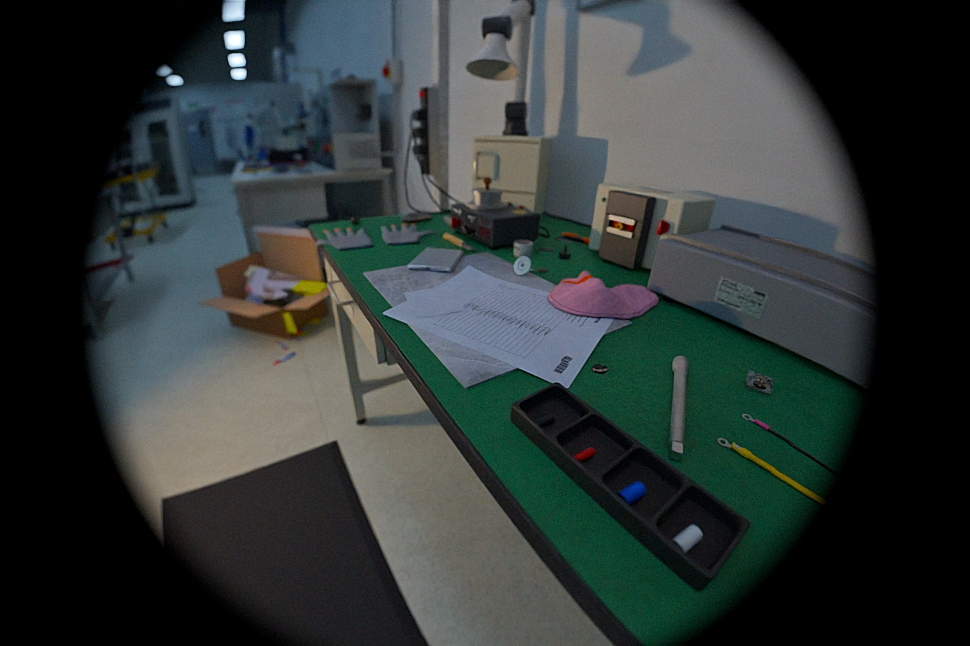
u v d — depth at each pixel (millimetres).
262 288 1765
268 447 1151
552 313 505
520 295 560
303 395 1407
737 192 704
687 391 357
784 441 287
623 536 218
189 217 4559
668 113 789
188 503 905
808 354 387
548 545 217
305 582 762
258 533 861
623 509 220
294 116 5305
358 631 673
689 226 623
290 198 2097
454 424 314
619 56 852
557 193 1165
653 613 171
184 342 1709
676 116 774
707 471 264
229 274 1830
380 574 802
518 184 1000
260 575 758
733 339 456
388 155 2217
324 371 1559
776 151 616
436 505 998
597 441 290
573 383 367
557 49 1014
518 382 366
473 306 519
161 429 1163
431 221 1039
